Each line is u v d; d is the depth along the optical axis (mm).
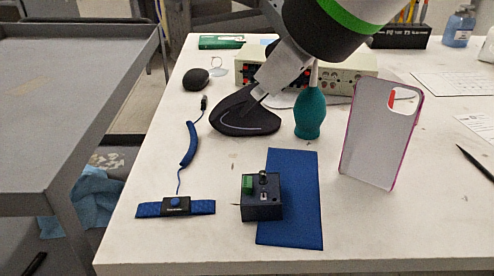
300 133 533
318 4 331
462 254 366
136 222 393
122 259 352
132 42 855
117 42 853
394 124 395
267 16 414
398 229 392
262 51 678
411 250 369
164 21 1841
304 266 363
